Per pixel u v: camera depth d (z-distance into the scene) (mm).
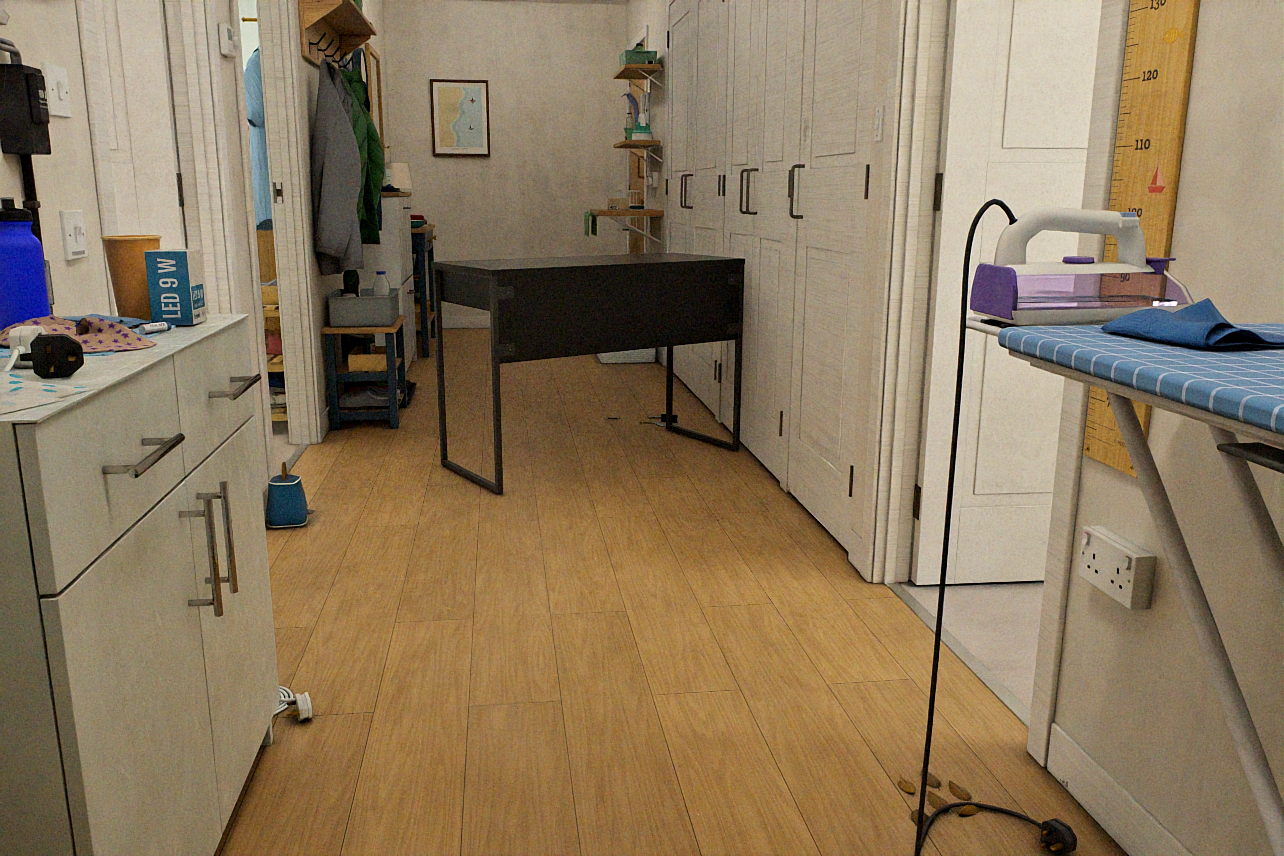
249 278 3167
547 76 7499
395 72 7354
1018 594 2677
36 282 1498
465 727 2005
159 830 1258
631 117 7368
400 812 1730
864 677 2217
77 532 1042
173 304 1592
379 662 2280
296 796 1774
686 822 1705
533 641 2390
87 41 1913
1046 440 2660
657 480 3724
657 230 6304
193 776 1398
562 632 2439
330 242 4226
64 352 1159
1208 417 833
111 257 1620
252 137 4256
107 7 2666
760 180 3825
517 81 7479
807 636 2421
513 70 7458
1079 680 1764
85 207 1919
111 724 1116
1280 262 1283
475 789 1797
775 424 3709
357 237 4363
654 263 3727
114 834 1116
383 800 1764
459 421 4666
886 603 2617
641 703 2102
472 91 7439
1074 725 1784
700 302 3891
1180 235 1471
